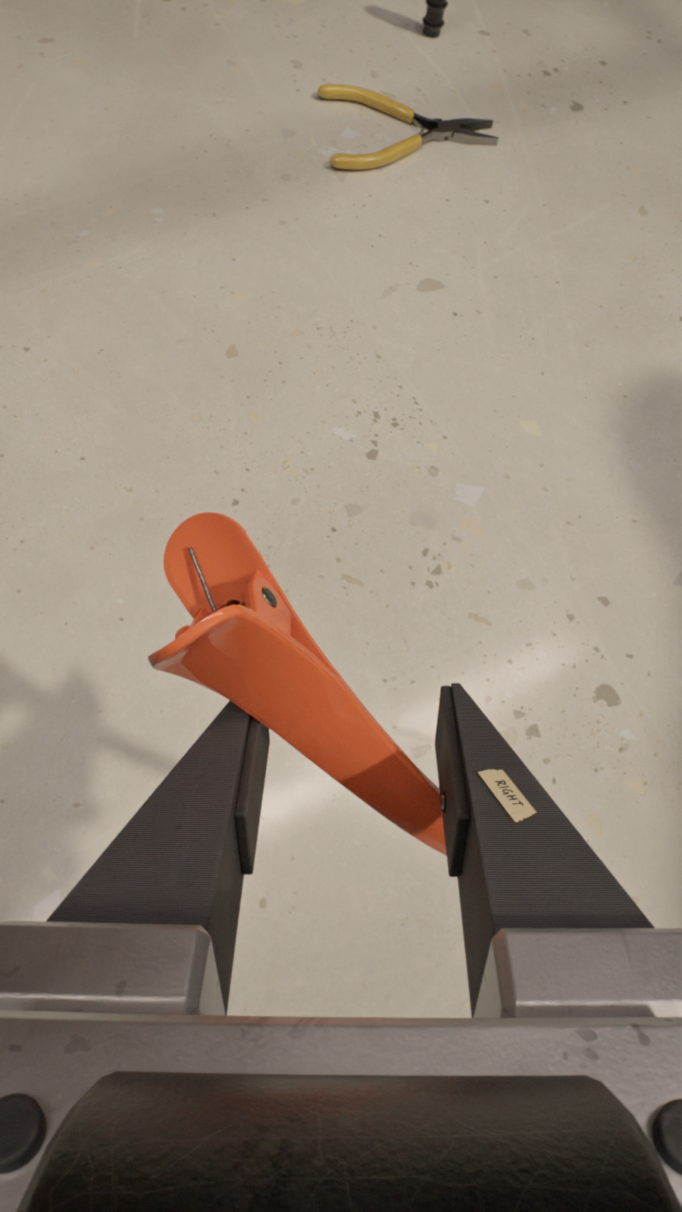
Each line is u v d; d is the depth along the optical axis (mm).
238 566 132
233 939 121
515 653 335
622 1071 71
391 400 386
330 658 325
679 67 543
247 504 352
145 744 302
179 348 385
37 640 314
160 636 321
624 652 341
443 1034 73
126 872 106
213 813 116
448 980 278
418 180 458
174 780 122
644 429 396
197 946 93
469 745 131
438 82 502
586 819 308
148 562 334
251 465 361
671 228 466
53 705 304
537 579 352
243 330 394
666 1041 73
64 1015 75
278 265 416
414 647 331
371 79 496
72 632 318
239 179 442
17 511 338
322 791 302
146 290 399
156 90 468
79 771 295
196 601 135
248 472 359
